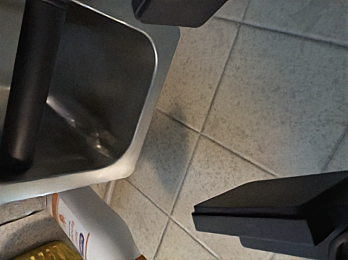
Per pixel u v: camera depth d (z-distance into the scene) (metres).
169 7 0.084
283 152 0.283
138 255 0.310
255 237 0.057
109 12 0.171
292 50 0.269
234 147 0.321
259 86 0.295
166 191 0.401
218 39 0.323
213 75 0.332
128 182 0.460
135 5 0.084
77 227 0.331
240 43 0.305
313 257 0.055
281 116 0.282
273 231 0.053
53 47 0.167
